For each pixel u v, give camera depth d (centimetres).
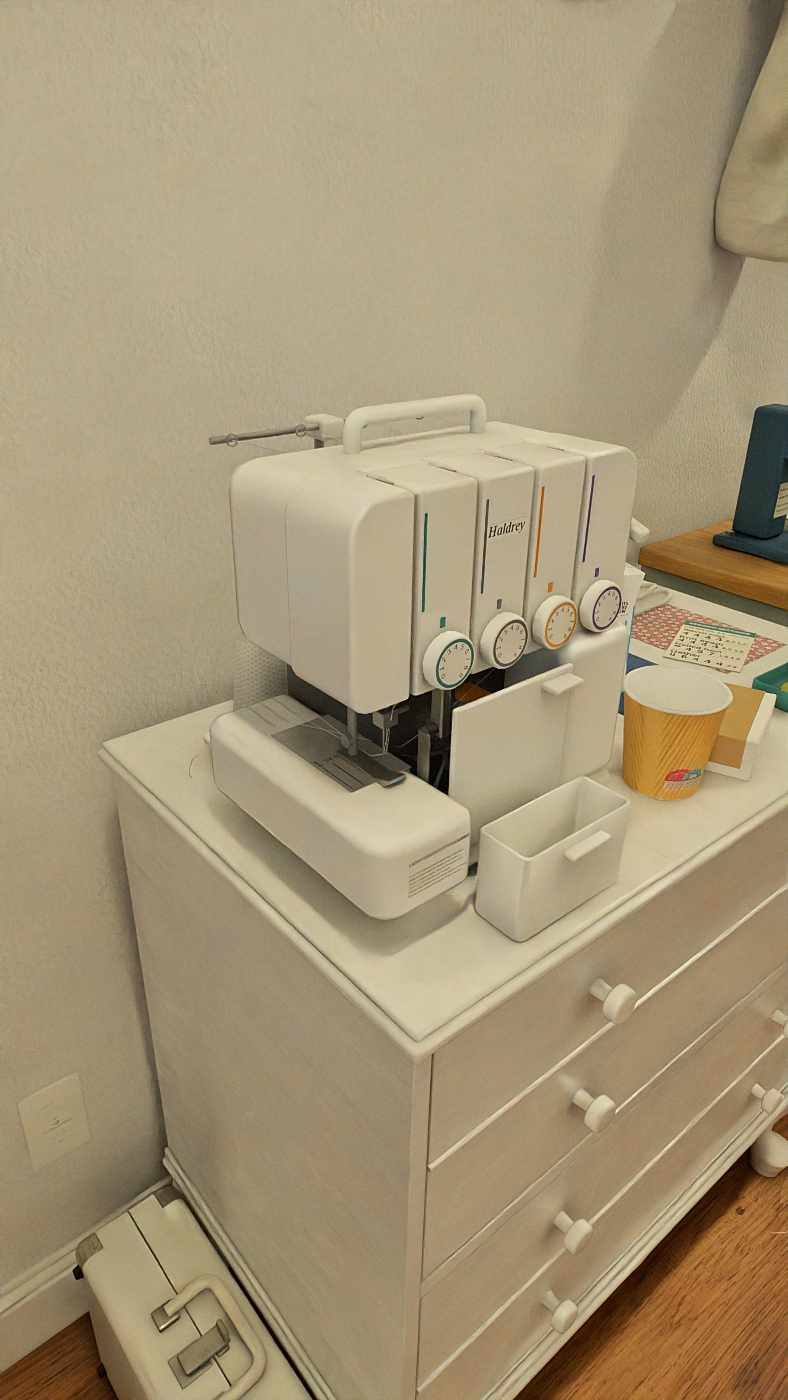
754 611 124.1
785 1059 117.1
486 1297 79.7
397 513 52.0
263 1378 89.9
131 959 102.8
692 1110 99.1
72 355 74.7
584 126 101.2
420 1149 61.5
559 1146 78.0
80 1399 109.3
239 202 79.1
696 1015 88.6
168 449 83.2
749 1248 126.6
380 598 53.5
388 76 83.8
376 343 93.7
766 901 89.4
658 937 75.4
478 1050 62.2
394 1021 56.0
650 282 118.1
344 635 53.7
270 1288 95.6
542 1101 72.2
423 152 89.1
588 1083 77.1
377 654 55.1
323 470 56.6
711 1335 116.6
